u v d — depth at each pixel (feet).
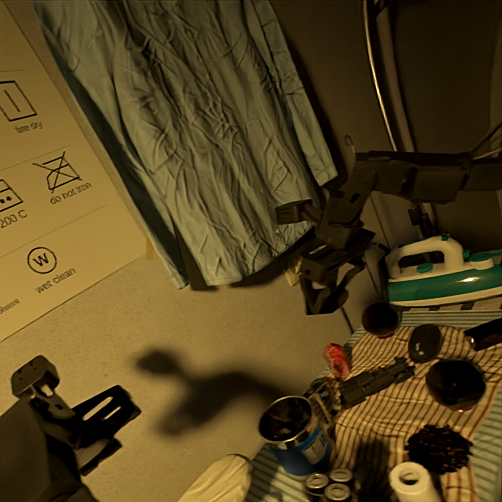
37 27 1.988
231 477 1.695
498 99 5.892
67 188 2.041
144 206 2.213
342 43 3.661
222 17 2.313
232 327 2.767
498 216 6.480
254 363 2.902
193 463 2.541
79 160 2.082
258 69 2.475
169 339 2.431
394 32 4.217
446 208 5.207
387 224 4.175
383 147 4.153
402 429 1.864
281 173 2.633
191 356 2.537
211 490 1.686
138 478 2.291
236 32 2.371
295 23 3.233
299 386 3.226
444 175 1.209
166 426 2.414
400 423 1.903
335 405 2.126
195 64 2.178
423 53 4.639
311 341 3.335
